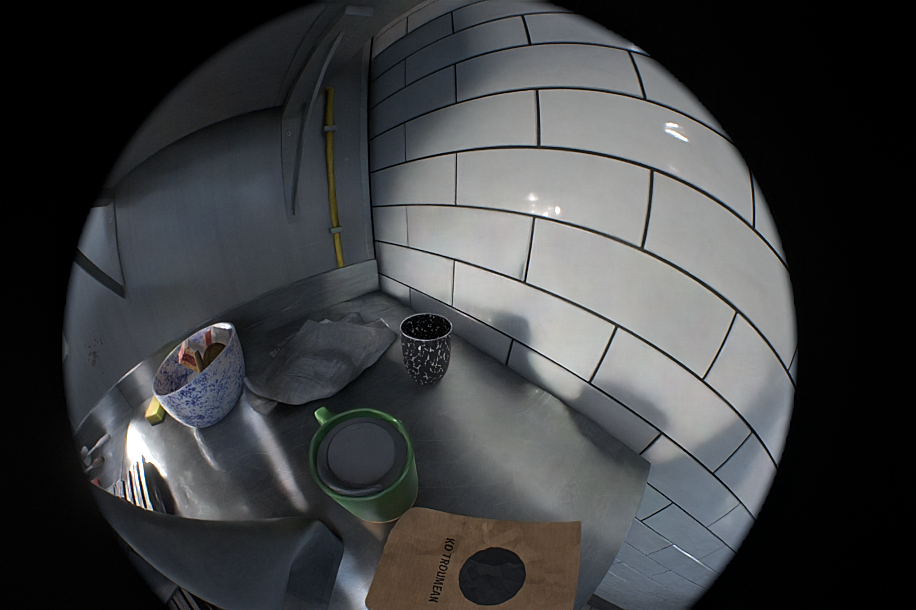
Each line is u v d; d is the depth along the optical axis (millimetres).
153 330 256
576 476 220
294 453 252
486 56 121
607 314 230
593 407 289
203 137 137
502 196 273
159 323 267
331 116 302
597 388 277
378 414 189
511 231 292
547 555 148
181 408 194
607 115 95
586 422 285
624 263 186
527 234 275
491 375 377
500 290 357
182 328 326
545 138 176
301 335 473
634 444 236
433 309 523
